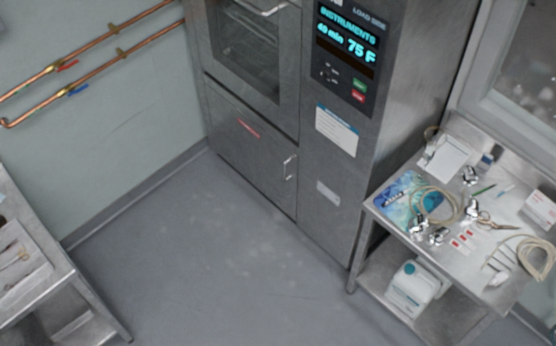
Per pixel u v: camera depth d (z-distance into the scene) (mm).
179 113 2729
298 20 1597
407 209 1792
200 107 2832
